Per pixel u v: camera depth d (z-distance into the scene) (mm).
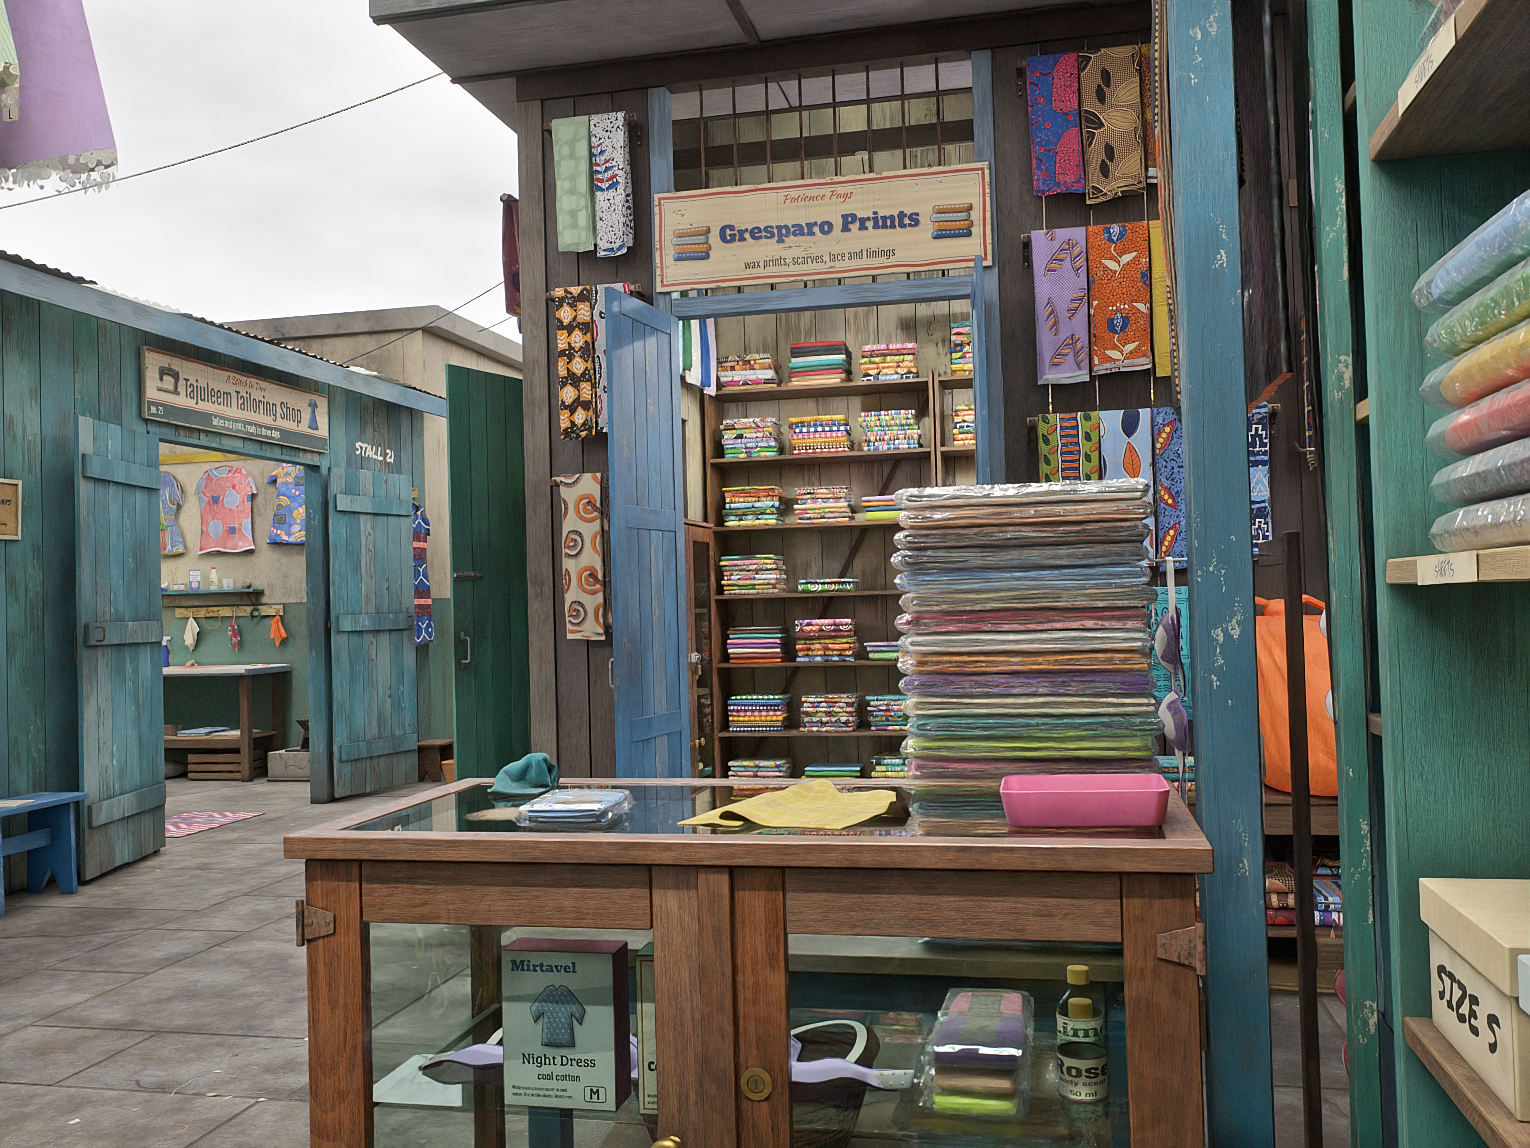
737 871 1185
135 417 6556
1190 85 1544
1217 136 1536
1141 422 4355
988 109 4573
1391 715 996
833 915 1166
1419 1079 987
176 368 6826
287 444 7798
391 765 8597
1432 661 990
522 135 4939
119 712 6140
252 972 4324
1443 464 991
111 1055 3543
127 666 6228
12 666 5729
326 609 8217
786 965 1180
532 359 4914
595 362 4816
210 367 7104
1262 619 4029
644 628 4443
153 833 6443
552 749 4870
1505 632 980
